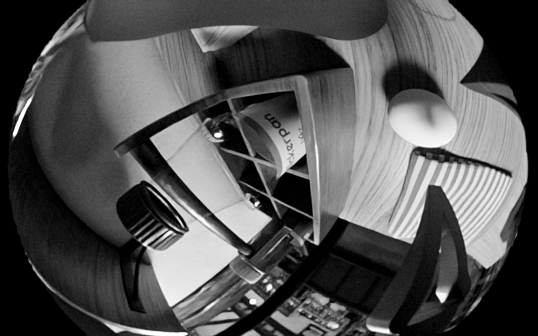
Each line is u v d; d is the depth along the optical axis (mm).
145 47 119
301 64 120
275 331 2174
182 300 267
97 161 128
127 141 61
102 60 78
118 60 99
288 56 121
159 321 77
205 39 115
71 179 94
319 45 94
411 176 104
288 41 107
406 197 118
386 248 1498
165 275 233
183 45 138
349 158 140
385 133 112
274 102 83
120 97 129
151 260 209
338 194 153
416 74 58
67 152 84
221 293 385
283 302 1083
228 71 189
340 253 2540
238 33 113
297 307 2771
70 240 56
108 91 111
